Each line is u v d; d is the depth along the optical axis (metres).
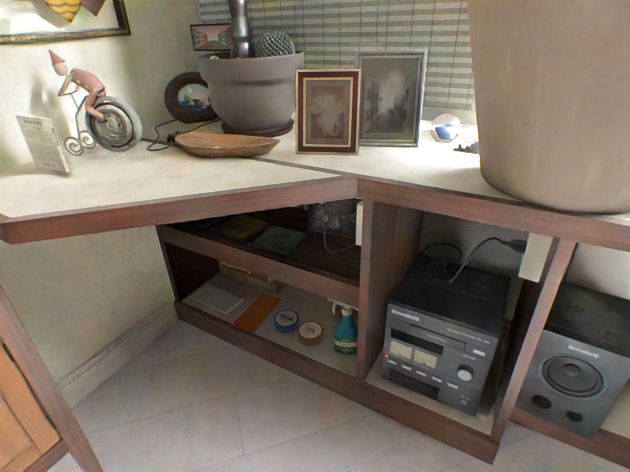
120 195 0.730
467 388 0.975
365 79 0.902
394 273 1.148
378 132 0.931
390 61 0.881
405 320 0.980
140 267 1.312
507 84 0.562
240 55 0.980
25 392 0.698
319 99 0.865
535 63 0.510
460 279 1.055
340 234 1.187
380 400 1.100
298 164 0.846
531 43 0.501
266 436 1.082
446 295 1.001
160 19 1.162
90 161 0.924
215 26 1.178
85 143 1.007
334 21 1.042
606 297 0.976
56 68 0.875
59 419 0.766
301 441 1.066
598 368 0.849
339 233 1.189
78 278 1.123
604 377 0.850
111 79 1.073
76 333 1.157
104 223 0.687
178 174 0.820
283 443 1.062
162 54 1.196
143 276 1.332
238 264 1.179
